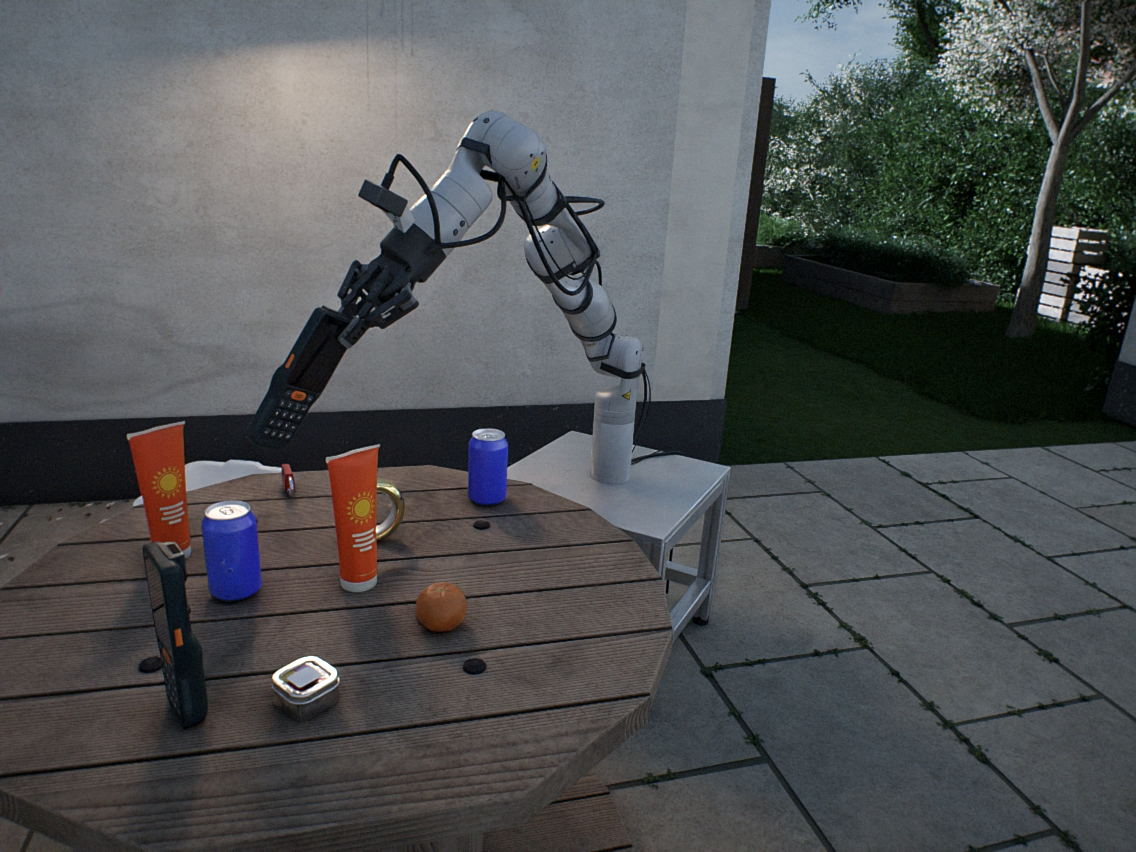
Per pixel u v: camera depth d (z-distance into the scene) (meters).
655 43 2.480
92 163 2.175
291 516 1.243
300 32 2.207
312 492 1.333
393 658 0.914
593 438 1.745
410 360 2.611
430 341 2.608
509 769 0.754
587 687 0.880
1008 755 1.590
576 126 2.501
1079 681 1.842
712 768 1.526
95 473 2.451
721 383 2.958
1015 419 3.868
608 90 2.490
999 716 1.711
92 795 0.689
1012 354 5.233
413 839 0.707
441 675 0.886
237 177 2.289
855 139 9.315
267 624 0.960
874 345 5.261
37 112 2.098
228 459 2.550
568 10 2.378
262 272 2.396
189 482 2.379
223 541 0.962
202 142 2.234
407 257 0.961
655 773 1.503
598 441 1.728
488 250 2.559
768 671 1.831
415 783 0.730
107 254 2.263
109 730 0.769
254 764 0.740
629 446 1.736
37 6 2.018
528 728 0.811
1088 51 4.989
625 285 2.726
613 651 0.948
